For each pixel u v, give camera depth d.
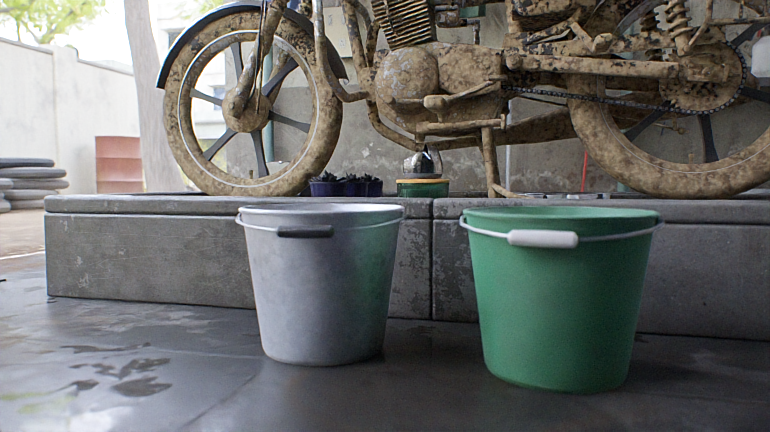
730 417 0.707
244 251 1.291
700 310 1.058
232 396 0.784
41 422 0.692
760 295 1.031
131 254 1.369
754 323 1.037
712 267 1.048
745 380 0.837
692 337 1.067
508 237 0.753
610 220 0.730
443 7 1.508
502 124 1.349
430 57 1.445
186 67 1.715
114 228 1.377
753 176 1.339
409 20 1.491
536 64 1.382
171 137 1.734
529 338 0.786
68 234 1.413
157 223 1.345
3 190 5.447
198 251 1.322
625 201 1.084
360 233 0.877
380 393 0.786
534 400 0.761
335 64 1.584
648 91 1.506
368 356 0.940
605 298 0.758
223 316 1.232
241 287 1.299
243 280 1.297
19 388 0.805
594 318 0.761
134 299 1.375
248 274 1.293
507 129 1.636
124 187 7.126
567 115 1.582
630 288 0.775
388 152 3.394
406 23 1.501
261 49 1.569
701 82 1.329
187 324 1.165
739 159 1.360
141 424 0.686
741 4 1.225
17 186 5.497
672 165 1.402
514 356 0.808
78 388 0.805
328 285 0.875
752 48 2.877
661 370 0.882
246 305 1.299
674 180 1.384
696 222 1.055
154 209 1.345
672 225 1.063
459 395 0.778
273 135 3.499
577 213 0.990
